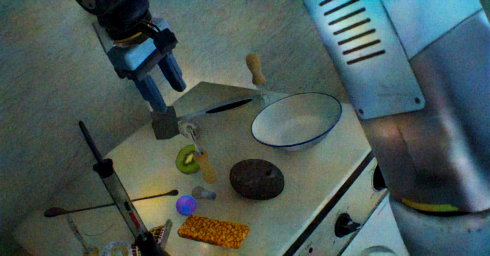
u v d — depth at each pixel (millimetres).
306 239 807
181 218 901
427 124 311
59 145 1174
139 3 728
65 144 1185
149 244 754
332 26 337
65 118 1176
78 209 1016
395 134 338
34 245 955
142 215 940
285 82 1736
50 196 1173
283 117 1041
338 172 880
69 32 1150
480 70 315
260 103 1156
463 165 305
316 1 338
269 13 1629
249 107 1156
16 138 1092
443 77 298
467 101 304
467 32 313
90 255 778
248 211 865
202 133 1122
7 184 1089
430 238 341
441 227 324
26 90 1094
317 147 958
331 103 997
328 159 918
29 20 1073
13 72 1065
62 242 938
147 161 1092
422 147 323
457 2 313
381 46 311
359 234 960
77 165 1217
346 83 353
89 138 668
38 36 1095
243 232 805
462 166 305
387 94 326
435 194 323
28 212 1136
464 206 313
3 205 1088
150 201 970
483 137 308
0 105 1054
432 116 305
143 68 765
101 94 1238
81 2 706
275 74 1693
